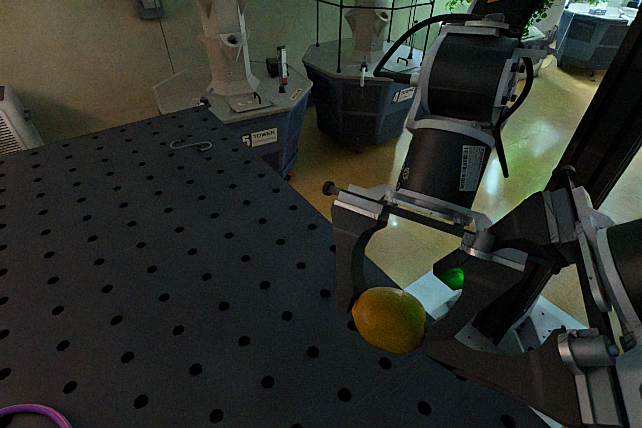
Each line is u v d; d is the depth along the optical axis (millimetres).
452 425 302
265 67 1855
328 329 372
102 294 404
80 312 385
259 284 417
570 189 213
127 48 1794
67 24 1606
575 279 1414
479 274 228
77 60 1702
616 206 1773
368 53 1919
